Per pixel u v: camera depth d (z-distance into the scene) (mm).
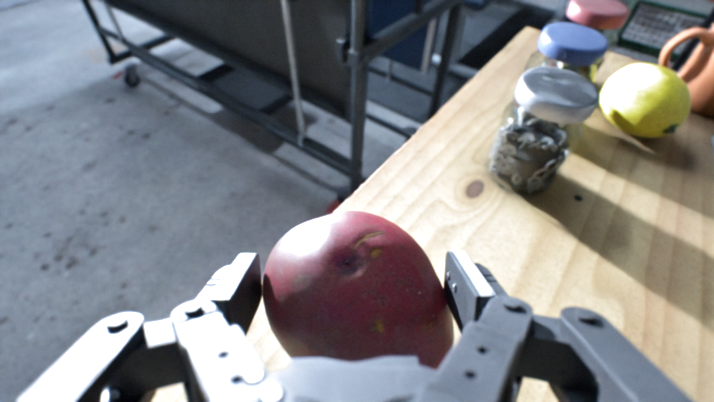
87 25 2434
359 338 124
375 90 2002
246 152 1648
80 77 2014
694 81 439
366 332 124
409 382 80
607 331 95
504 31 2545
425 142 401
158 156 1614
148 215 1396
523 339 92
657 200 354
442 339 136
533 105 291
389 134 1764
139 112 1820
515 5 2863
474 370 75
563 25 376
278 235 1354
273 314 136
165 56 2191
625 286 290
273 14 1073
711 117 450
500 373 74
